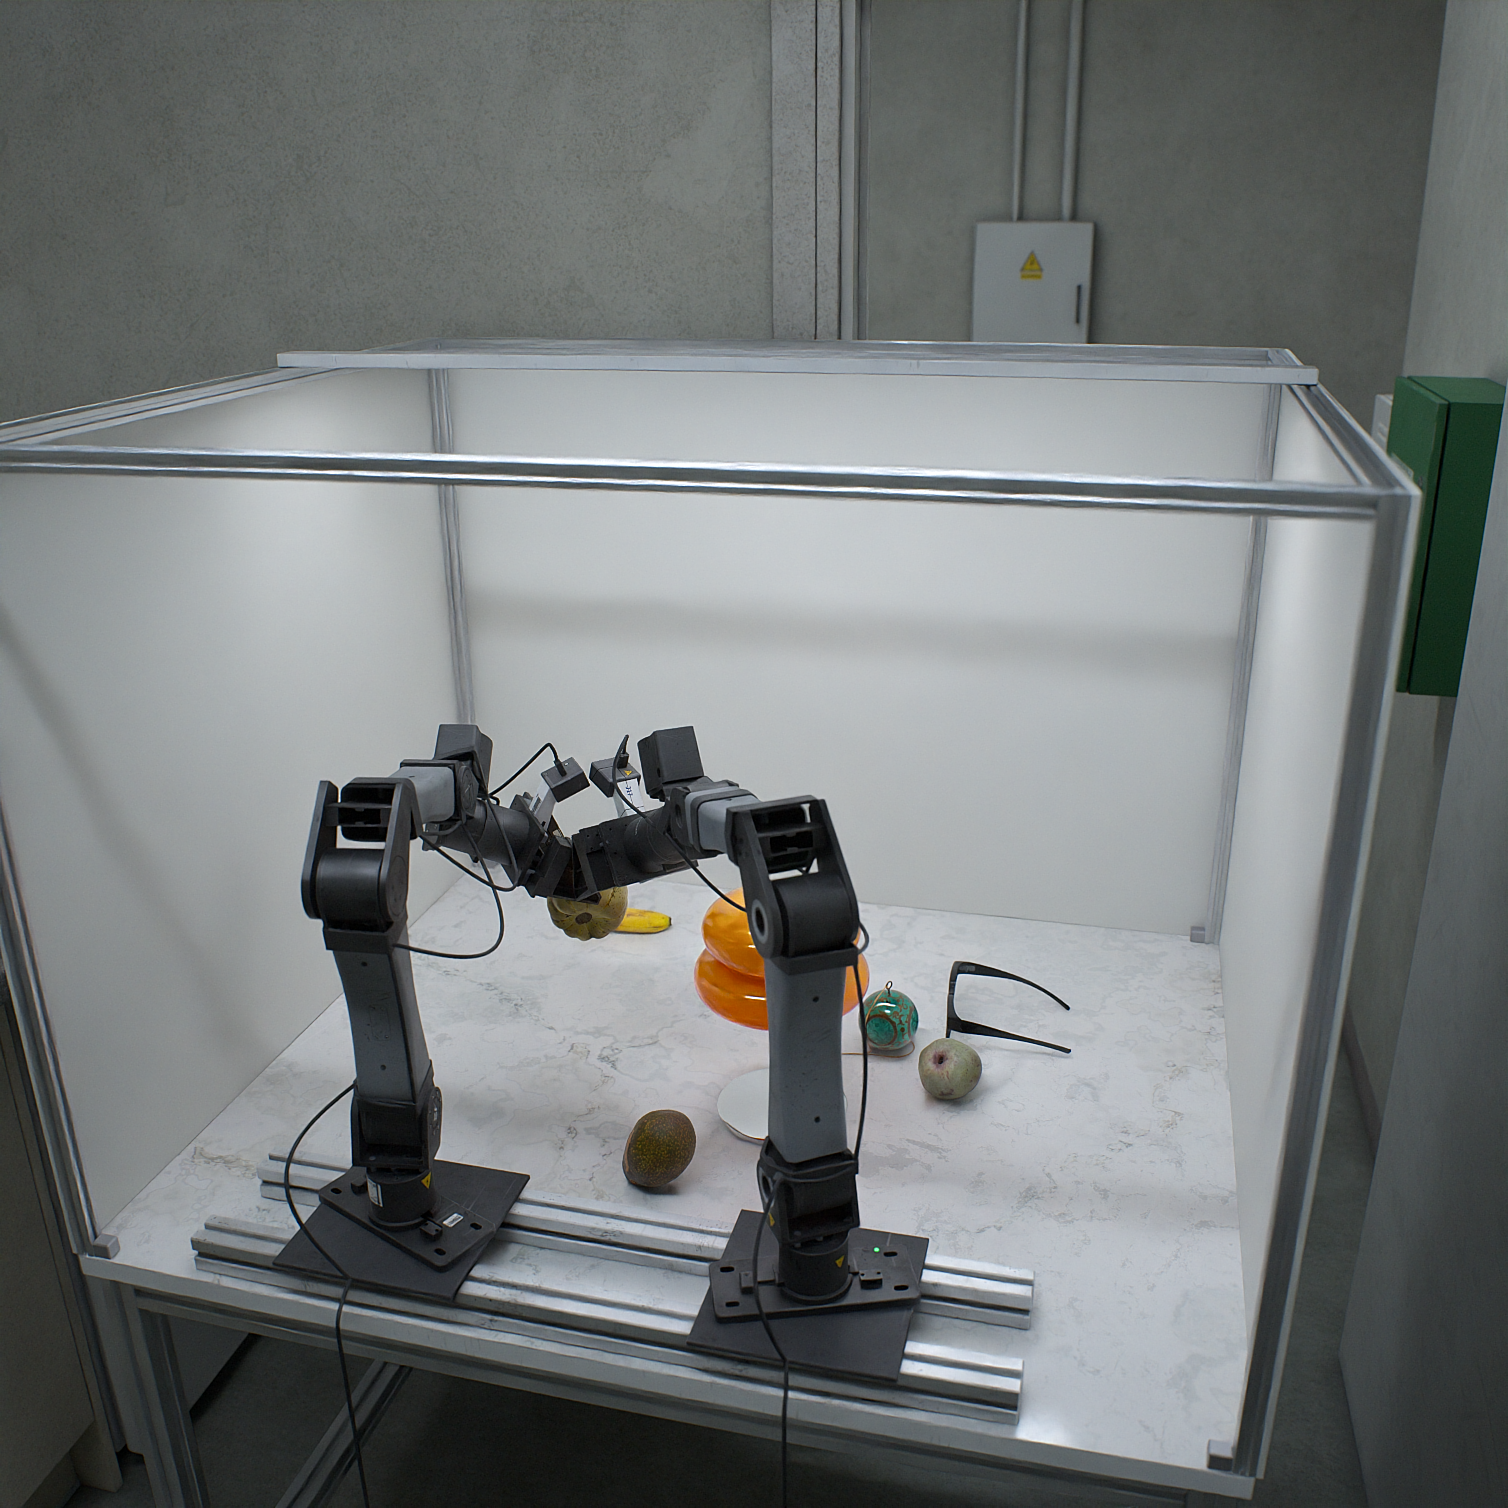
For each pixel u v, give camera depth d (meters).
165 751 1.534
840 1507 2.097
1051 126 4.142
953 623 1.992
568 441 2.040
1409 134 3.937
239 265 2.114
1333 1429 2.211
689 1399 1.316
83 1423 2.036
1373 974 3.001
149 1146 1.556
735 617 2.070
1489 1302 1.610
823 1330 1.284
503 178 1.982
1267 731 1.626
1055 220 4.231
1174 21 3.973
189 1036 1.613
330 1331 1.420
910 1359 1.267
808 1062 1.255
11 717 1.309
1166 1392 1.267
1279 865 1.412
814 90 1.840
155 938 1.541
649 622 2.107
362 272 2.076
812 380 1.924
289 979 1.810
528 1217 1.449
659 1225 1.440
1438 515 2.175
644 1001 1.916
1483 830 1.776
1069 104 4.071
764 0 1.826
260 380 1.611
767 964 1.243
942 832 2.106
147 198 2.110
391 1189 1.386
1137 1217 1.492
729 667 2.100
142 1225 1.493
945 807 2.091
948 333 4.416
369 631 1.937
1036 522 1.915
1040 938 2.066
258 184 2.064
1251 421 1.802
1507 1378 1.526
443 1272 1.359
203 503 1.562
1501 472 1.789
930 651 2.015
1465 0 2.696
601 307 2.015
